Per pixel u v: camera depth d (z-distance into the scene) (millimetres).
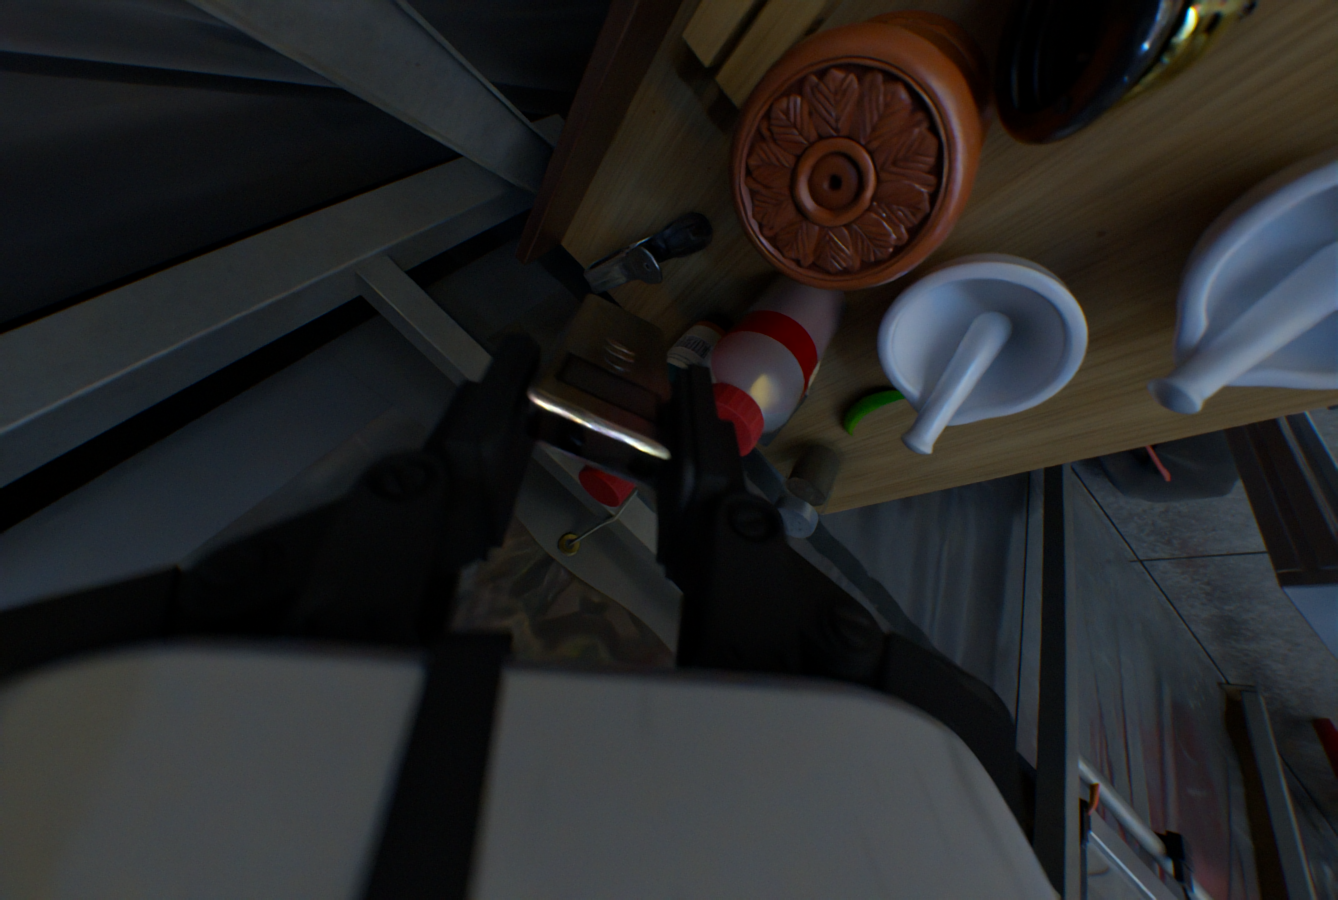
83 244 1366
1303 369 177
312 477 1500
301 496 1467
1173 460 945
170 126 1597
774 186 195
